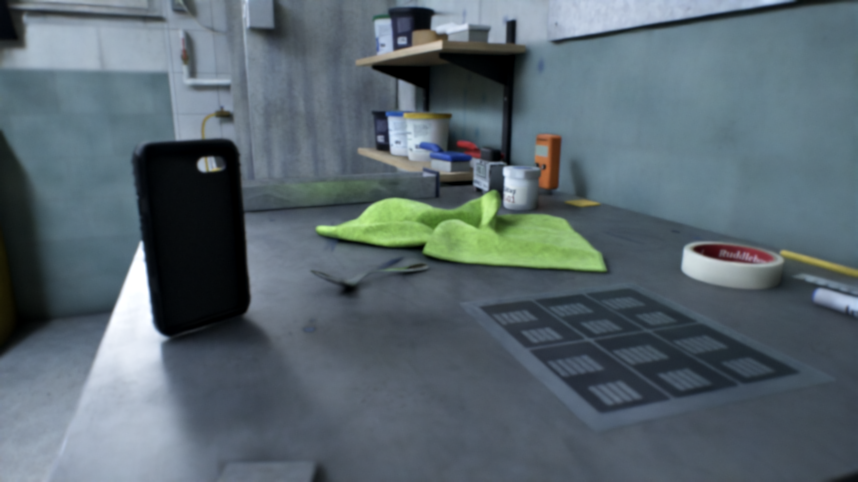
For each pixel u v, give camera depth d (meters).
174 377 0.357
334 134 1.945
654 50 0.881
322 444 0.289
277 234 0.733
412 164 1.358
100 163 2.618
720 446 0.289
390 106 2.001
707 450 0.286
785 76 0.689
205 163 2.715
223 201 0.434
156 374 0.360
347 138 1.966
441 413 0.318
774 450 0.286
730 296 0.512
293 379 0.355
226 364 0.375
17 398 1.983
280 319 0.451
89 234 2.670
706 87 0.797
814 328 0.441
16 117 2.450
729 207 0.780
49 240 2.611
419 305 0.484
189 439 0.292
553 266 0.588
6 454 1.672
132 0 2.533
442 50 1.157
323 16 1.838
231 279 0.451
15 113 2.445
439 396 0.336
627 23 0.910
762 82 0.718
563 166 1.131
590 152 1.049
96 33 2.492
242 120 2.734
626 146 0.958
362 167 2.013
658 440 0.294
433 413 0.318
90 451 0.282
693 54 0.813
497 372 0.366
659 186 0.897
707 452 0.284
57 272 2.655
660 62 0.872
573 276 0.567
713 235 0.744
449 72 1.598
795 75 0.678
